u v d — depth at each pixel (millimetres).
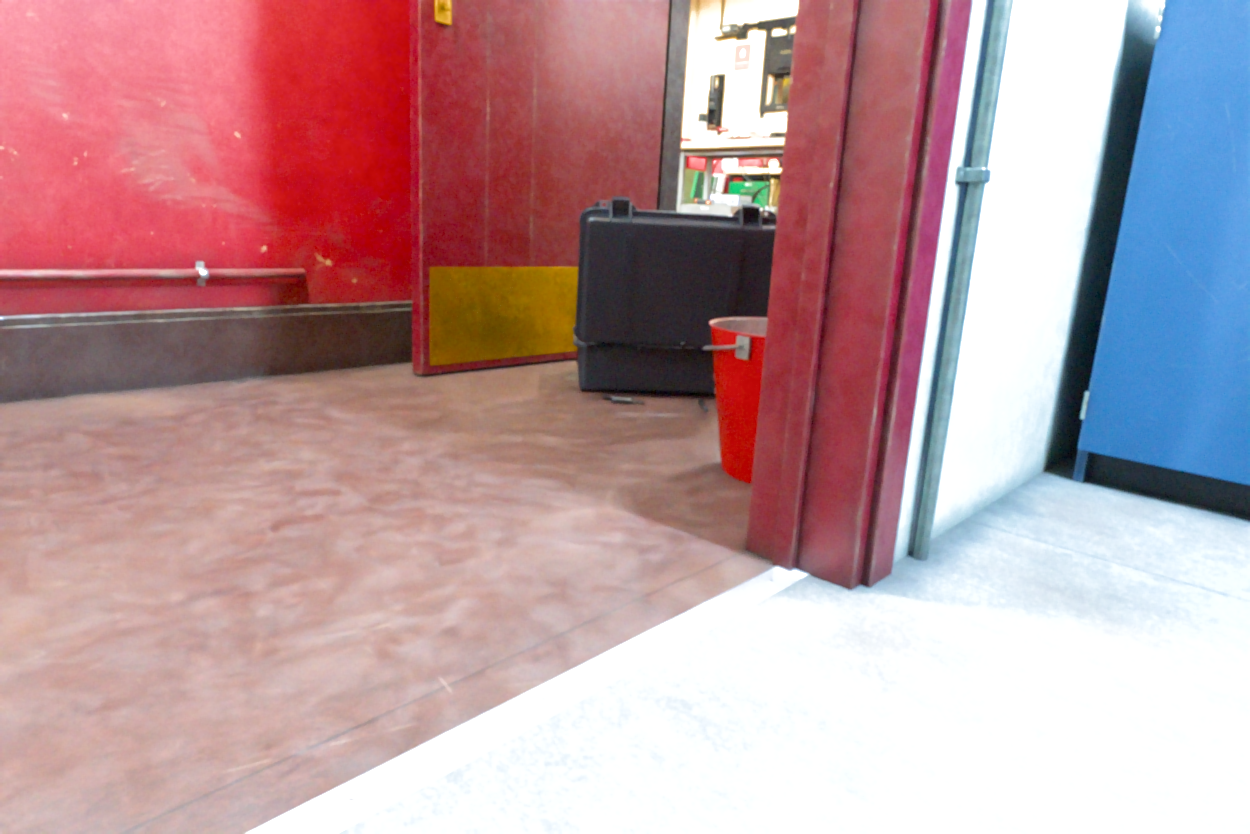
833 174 863
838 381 904
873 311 863
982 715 697
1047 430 1434
